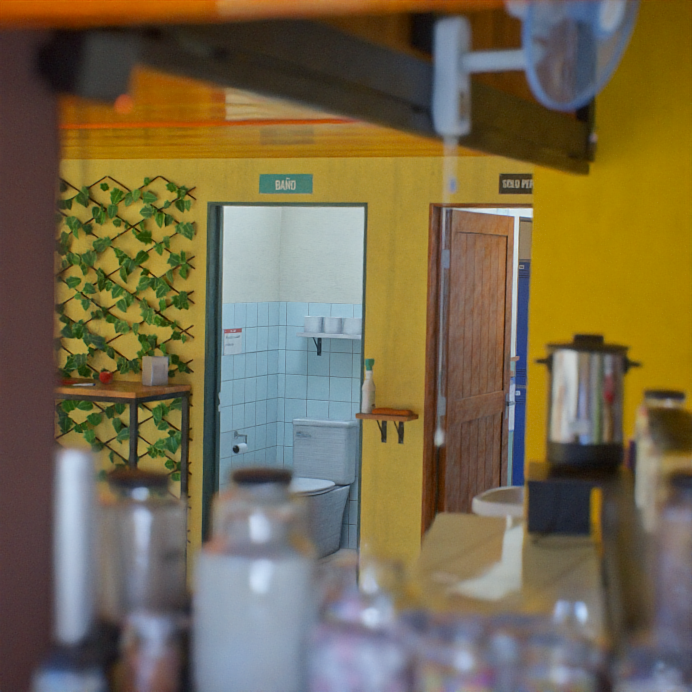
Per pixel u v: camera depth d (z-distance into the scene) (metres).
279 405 9.179
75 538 2.262
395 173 7.206
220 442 8.512
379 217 7.249
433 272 7.186
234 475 2.444
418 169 7.158
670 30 4.739
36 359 2.085
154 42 2.285
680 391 3.578
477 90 3.735
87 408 7.919
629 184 4.812
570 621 2.822
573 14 3.179
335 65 2.919
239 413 8.716
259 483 2.424
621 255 4.833
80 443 7.992
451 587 3.094
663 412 3.413
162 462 7.795
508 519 3.935
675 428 3.099
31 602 2.099
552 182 4.913
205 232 7.634
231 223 8.521
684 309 4.760
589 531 3.718
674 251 4.764
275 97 2.703
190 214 7.664
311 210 9.036
